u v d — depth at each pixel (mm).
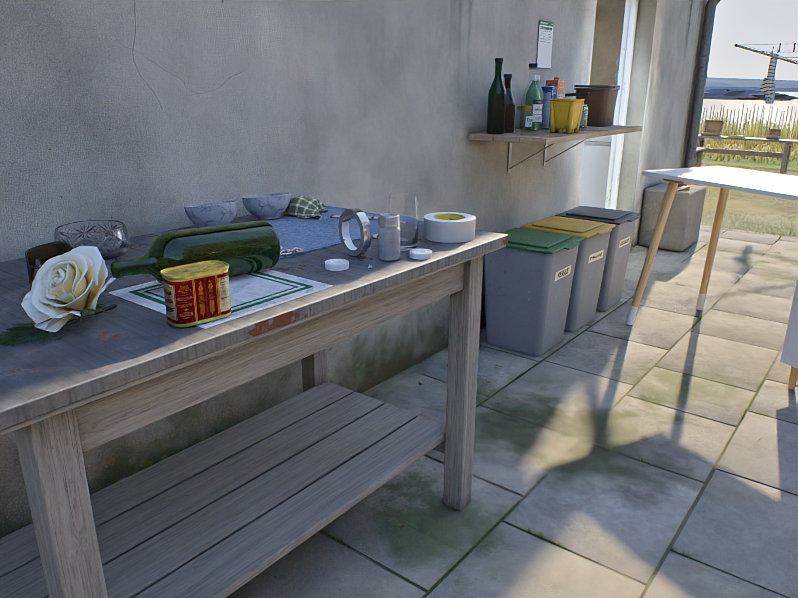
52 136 1424
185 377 1006
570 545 1685
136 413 949
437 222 1533
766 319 3340
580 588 1540
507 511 1823
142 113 1580
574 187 3729
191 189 1732
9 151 1361
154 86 1590
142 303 1101
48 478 842
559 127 2812
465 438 1753
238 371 1089
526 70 3024
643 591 1536
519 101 3030
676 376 2671
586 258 3016
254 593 1518
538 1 2986
